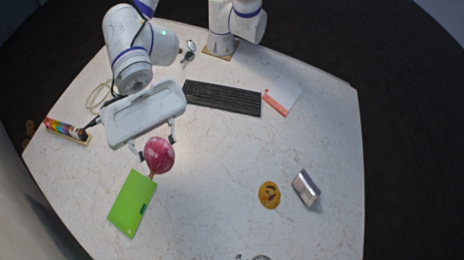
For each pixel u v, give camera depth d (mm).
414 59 3103
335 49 2739
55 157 772
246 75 1103
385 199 1485
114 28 378
